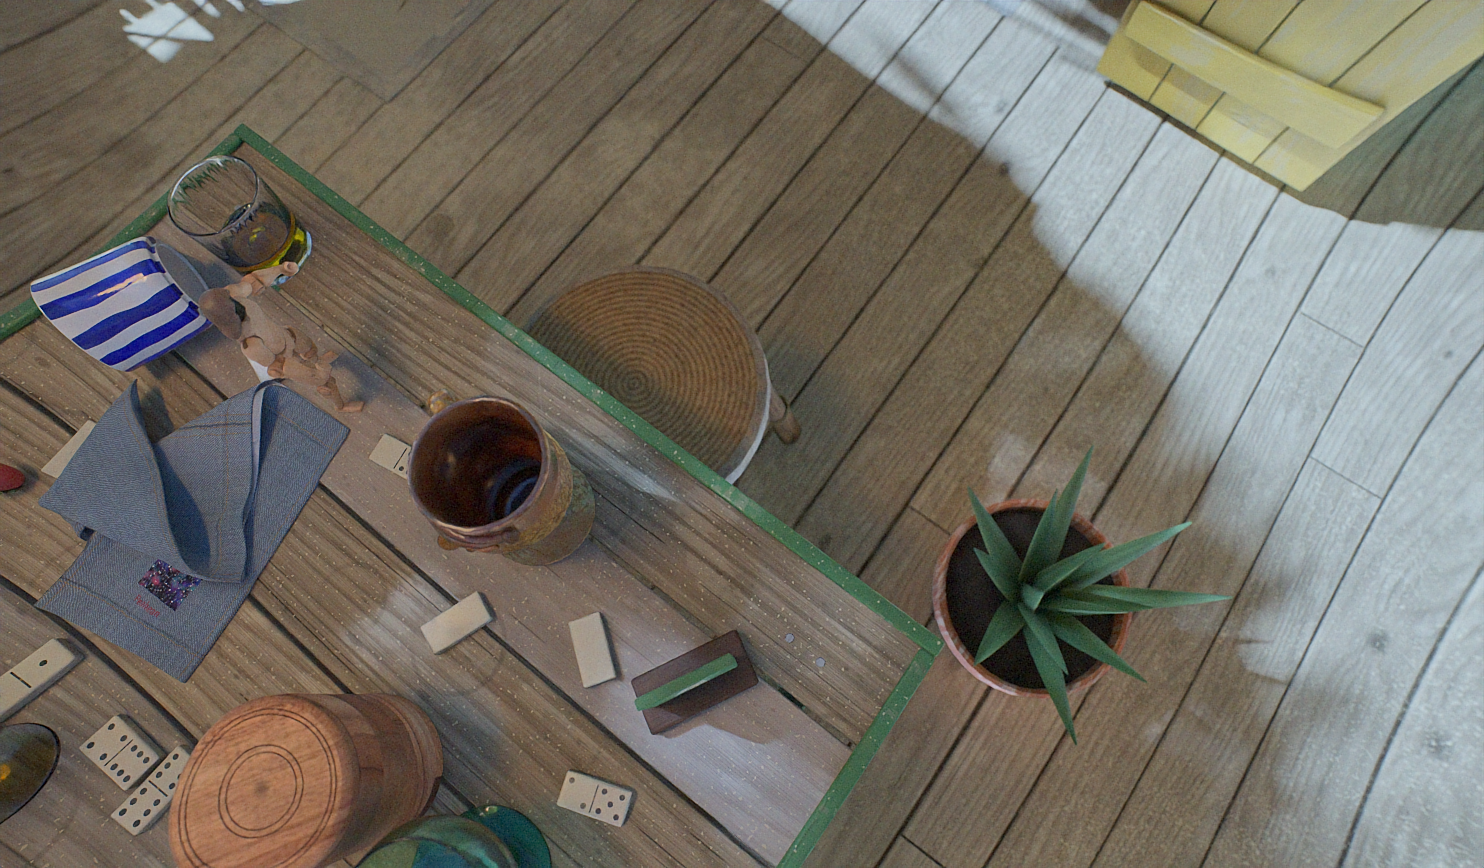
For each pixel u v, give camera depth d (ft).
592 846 1.864
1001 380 4.779
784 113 5.430
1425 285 4.906
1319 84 4.464
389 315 2.320
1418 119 5.279
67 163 5.457
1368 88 4.368
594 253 5.128
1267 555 4.404
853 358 4.851
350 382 2.254
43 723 1.987
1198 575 4.383
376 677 1.998
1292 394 4.703
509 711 1.966
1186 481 4.555
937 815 4.042
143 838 1.895
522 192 5.288
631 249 5.130
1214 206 5.124
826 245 5.105
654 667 1.988
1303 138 4.751
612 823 1.850
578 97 5.521
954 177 5.236
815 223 5.156
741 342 3.263
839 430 4.707
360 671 2.004
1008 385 4.768
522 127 5.453
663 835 1.868
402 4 5.841
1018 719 4.177
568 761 1.926
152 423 2.233
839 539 4.500
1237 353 4.796
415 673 2.000
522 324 4.981
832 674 1.973
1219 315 4.879
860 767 1.879
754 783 1.898
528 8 5.793
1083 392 4.741
